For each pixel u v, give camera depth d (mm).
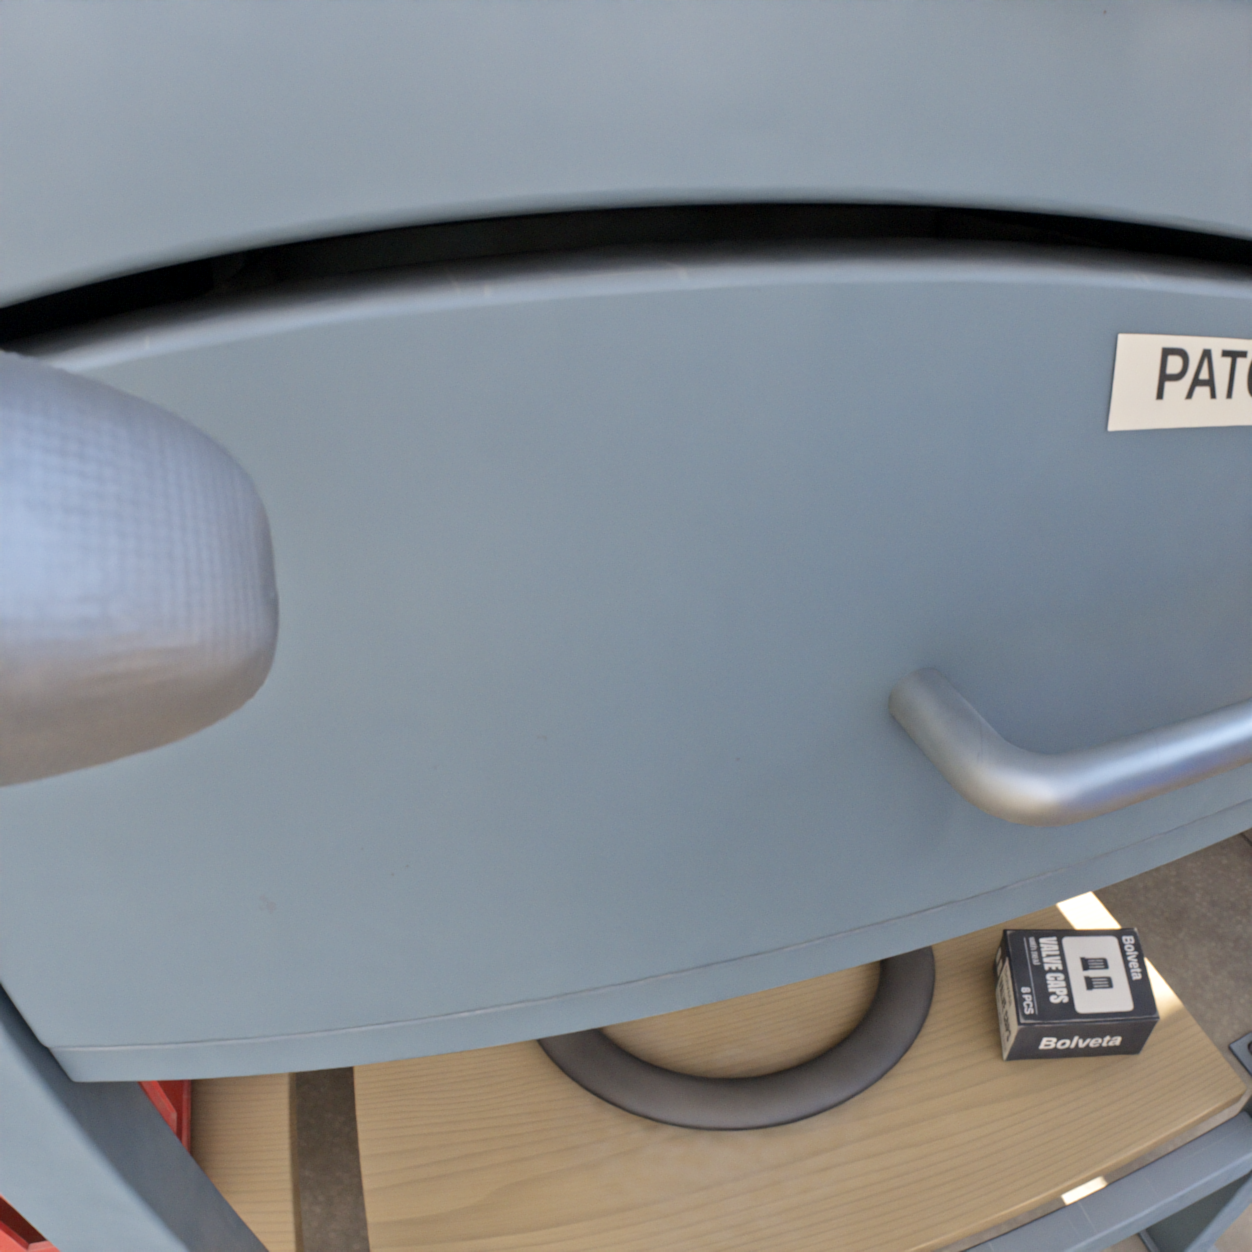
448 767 154
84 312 329
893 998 563
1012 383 146
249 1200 448
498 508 136
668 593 149
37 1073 163
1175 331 148
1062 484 158
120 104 95
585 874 172
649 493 140
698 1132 503
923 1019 552
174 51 94
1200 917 871
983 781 144
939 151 125
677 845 174
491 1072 546
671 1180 474
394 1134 502
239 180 105
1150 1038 521
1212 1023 743
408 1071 545
